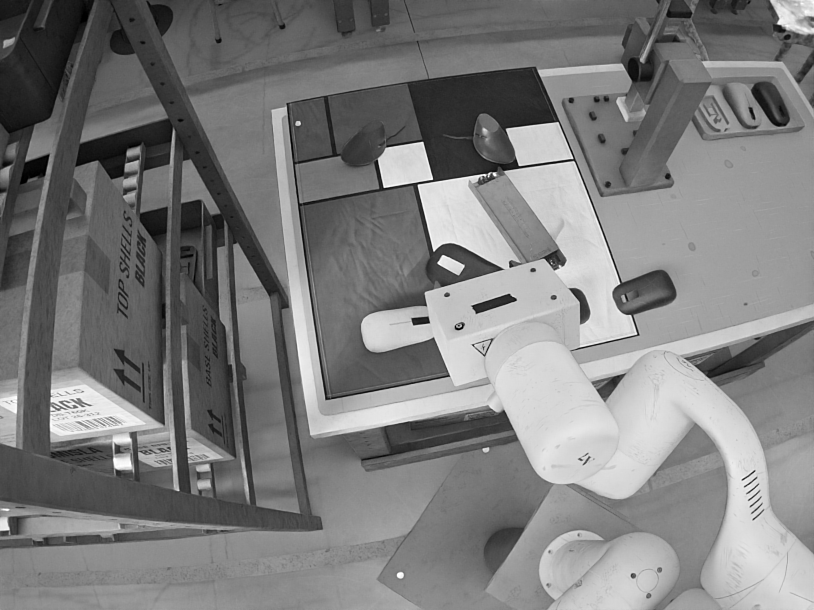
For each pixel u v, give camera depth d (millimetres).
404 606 1504
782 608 332
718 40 2350
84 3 676
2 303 602
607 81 1082
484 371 553
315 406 847
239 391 1176
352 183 988
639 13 2397
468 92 1065
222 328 1222
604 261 928
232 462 1663
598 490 459
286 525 1147
